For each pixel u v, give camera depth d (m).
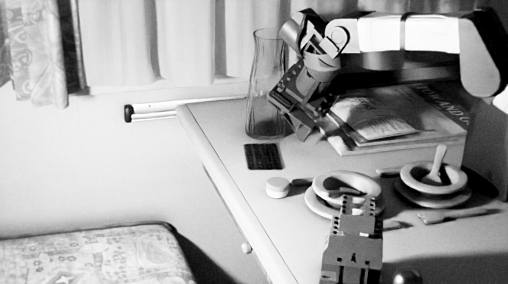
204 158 1.564
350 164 1.541
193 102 1.794
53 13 1.463
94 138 1.763
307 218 1.361
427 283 1.207
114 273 1.662
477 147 1.448
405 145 1.605
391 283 1.204
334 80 1.576
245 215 1.367
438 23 1.287
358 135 1.635
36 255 1.697
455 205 1.396
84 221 1.840
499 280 1.219
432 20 1.295
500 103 1.264
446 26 1.278
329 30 1.400
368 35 1.361
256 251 1.306
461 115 1.745
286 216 1.364
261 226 1.336
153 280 1.645
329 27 1.398
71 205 1.813
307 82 1.485
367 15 1.381
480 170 1.455
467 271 1.238
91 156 1.778
